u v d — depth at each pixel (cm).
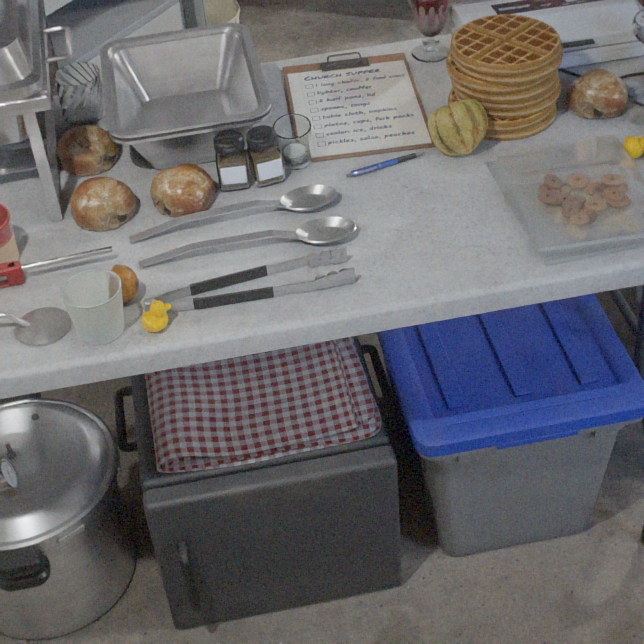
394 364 212.4
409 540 232.8
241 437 206.0
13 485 202.8
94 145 197.4
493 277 172.4
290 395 213.2
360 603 222.7
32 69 178.2
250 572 212.9
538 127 198.4
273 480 199.7
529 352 213.4
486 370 210.7
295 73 219.0
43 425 218.2
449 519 219.3
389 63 219.2
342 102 210.2
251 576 213.7
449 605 221.0
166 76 213.1
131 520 241.6
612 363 209.0
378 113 206.7
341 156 197.9
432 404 205.4
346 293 172.1
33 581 201.5
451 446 198.6
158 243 184.3
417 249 178.5
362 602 222.9
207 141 194.4
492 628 216.6
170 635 220.5
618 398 202.2
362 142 200.2
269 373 218.0
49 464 210.6
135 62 211.7
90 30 272.1
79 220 186.5
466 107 190.2
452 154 194.0
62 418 220.0
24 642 221.6
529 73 189.3
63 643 220.9
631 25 211.5
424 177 192.3
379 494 205.5
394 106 208.0
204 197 187.6
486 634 215.8
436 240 179.8
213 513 200.9
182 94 214.4
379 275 174.6
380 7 399.4
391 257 177.5
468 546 226.4
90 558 214.2
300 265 176.4
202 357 168.4
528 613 218.5
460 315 172.3
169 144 193.0
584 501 222.9
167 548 204.5
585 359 210.2
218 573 211.4
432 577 225.9
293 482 199.8
